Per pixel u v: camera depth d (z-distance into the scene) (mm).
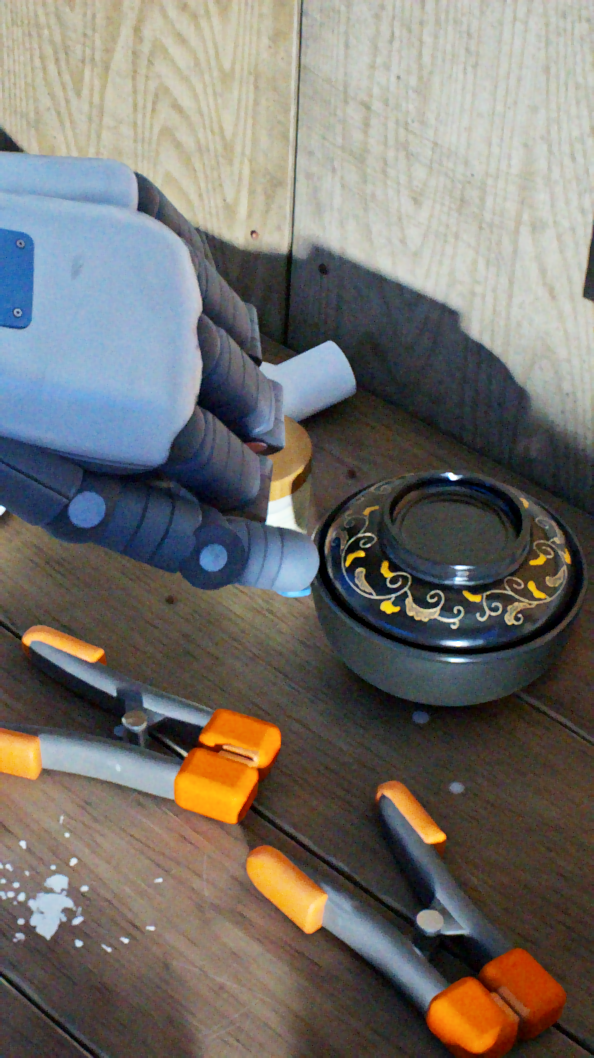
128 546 604
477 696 912
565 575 919
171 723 932
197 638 1004
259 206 1187
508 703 956
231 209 1209
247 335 652
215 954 835
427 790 910
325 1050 790
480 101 1003
